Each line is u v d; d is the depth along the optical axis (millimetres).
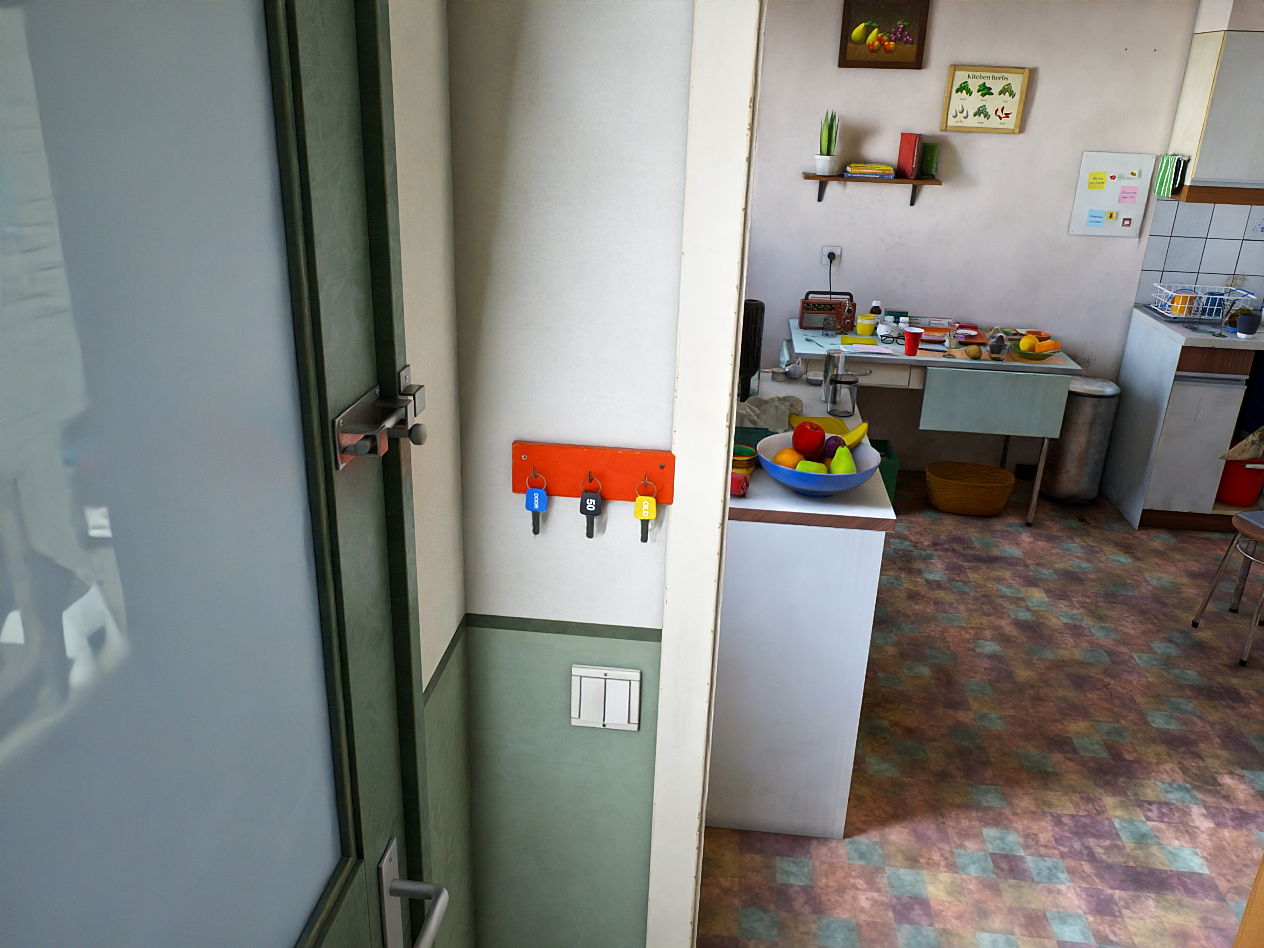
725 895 2385
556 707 1225
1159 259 4597
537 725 1237
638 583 1153
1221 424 4262
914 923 2324
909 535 4343
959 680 3288
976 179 4553
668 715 1199
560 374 1071
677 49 944
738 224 985
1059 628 3631
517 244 1026
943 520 4507
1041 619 3689
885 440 4704
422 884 990
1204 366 4182
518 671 1212
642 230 1008
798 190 4649
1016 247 4641
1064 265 4648
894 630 3577
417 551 979
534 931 1360
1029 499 4774
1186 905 2405
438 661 1085
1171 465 4348
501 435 1104
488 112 982
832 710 2439
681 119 966
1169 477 4368
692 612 1145
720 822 2595
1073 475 4667
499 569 1165
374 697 917
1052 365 4195
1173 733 3054
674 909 1306
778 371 3277
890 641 3505
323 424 767
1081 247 4612
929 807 2702
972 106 4429
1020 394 4194
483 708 1236
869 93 4469
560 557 1151
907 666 3357
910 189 4597
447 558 1092
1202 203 4492
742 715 2471
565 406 1084
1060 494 4720
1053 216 4576
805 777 2518
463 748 1226
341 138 752
